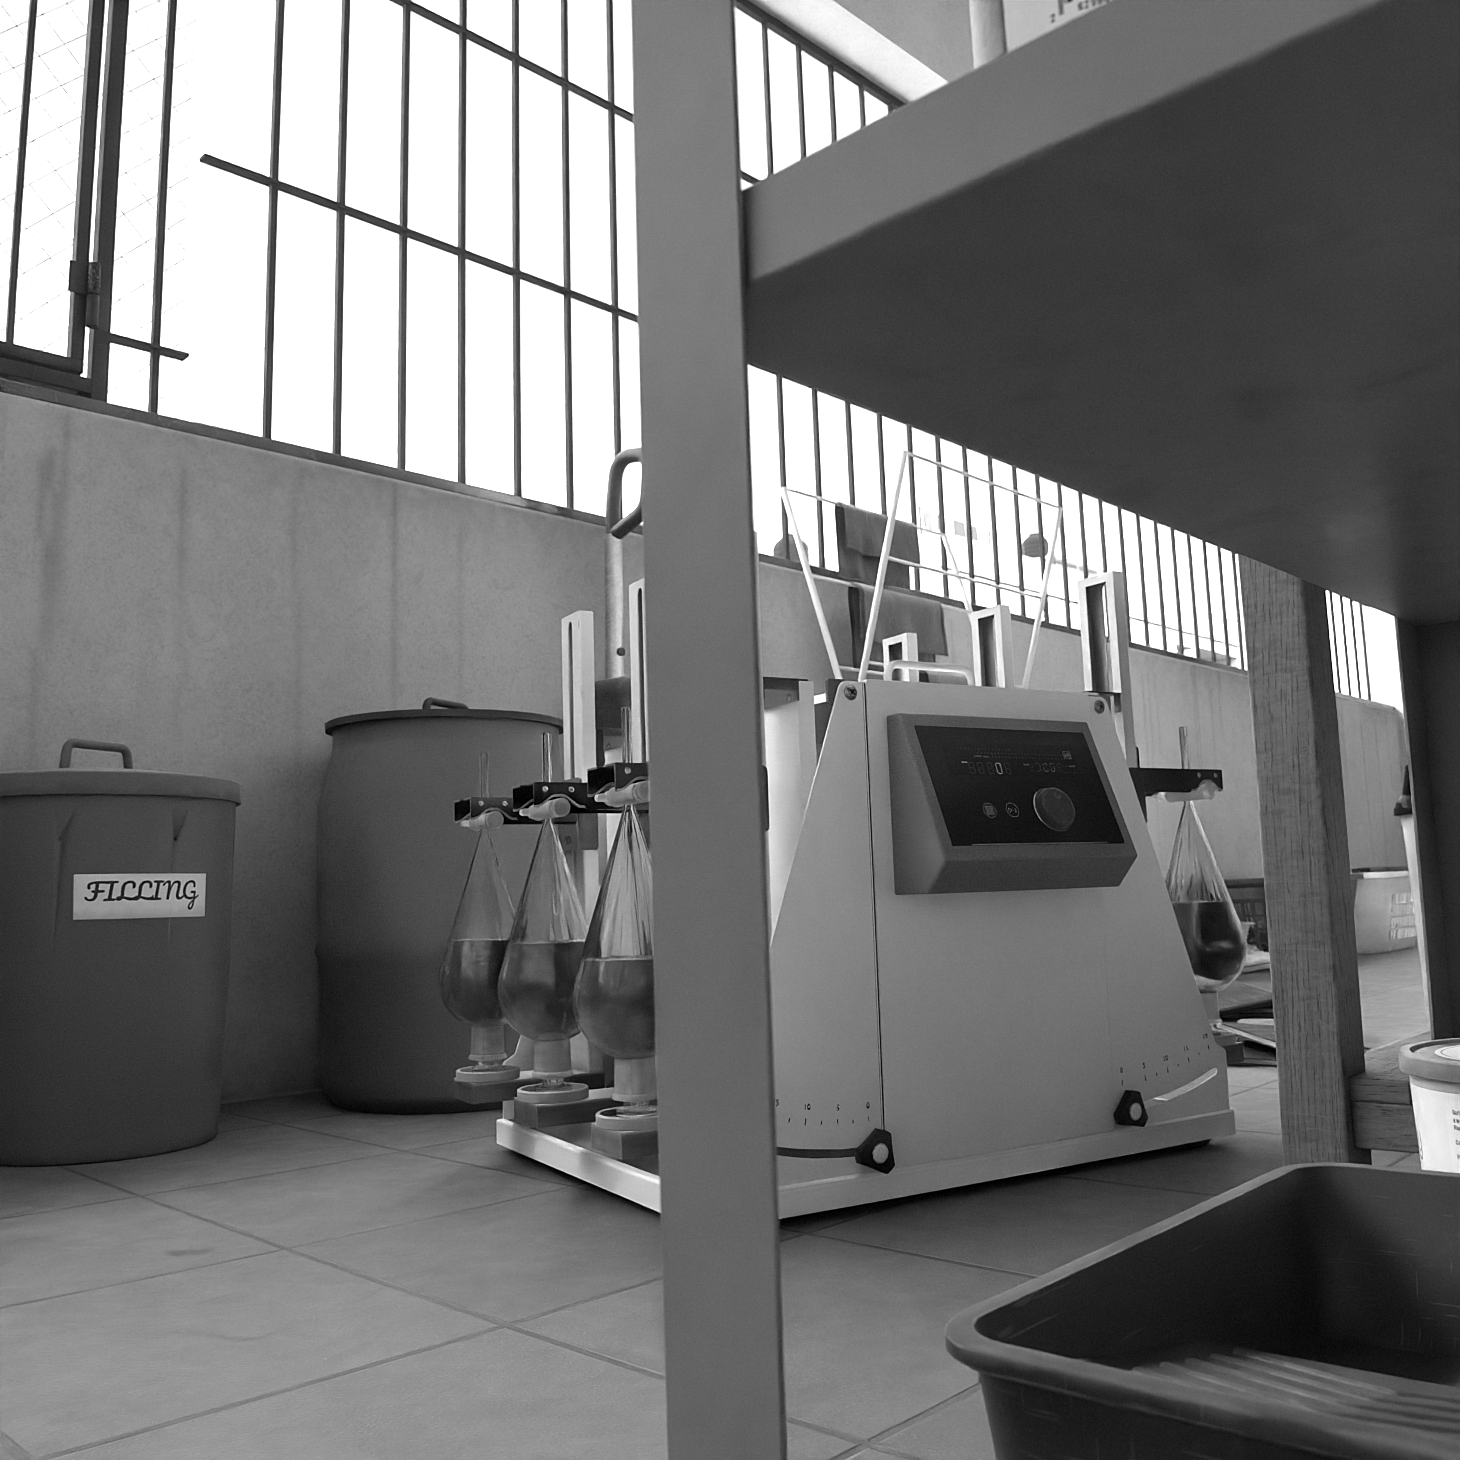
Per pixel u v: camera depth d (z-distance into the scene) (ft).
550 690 7.846
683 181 1.036
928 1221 3.601
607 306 8.801
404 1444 2.190
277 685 6.592
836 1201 3.657
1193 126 0.790
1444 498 1.605
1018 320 1.066
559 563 8.003
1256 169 0.840
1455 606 2.274
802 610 9.598
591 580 8.173
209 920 5.139
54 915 4.734
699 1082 0.958
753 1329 0.906
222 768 6.337
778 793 4.019
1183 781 4.717
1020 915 4.115
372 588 7.048
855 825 3.855
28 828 4.755
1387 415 1.306
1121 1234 3.378
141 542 6.165
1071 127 0.804
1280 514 1.661
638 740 4.470
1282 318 1.071
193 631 6.305
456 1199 4.052
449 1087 5.695
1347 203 0.885
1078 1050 4.167
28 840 4.751
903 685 3.997
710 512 0.989
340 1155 4.814
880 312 1.044
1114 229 0.918
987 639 5.329
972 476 9.209
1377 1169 1.608
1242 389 1.229
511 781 5.995
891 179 0.901
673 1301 0.962
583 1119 4.066
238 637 6.469
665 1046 0.985
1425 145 0.812
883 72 11.270
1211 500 1.592
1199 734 14.172
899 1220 3.625
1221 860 14.235
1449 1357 1.497
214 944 5.165
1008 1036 4.033
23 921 4.723
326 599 6.842
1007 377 1.187
